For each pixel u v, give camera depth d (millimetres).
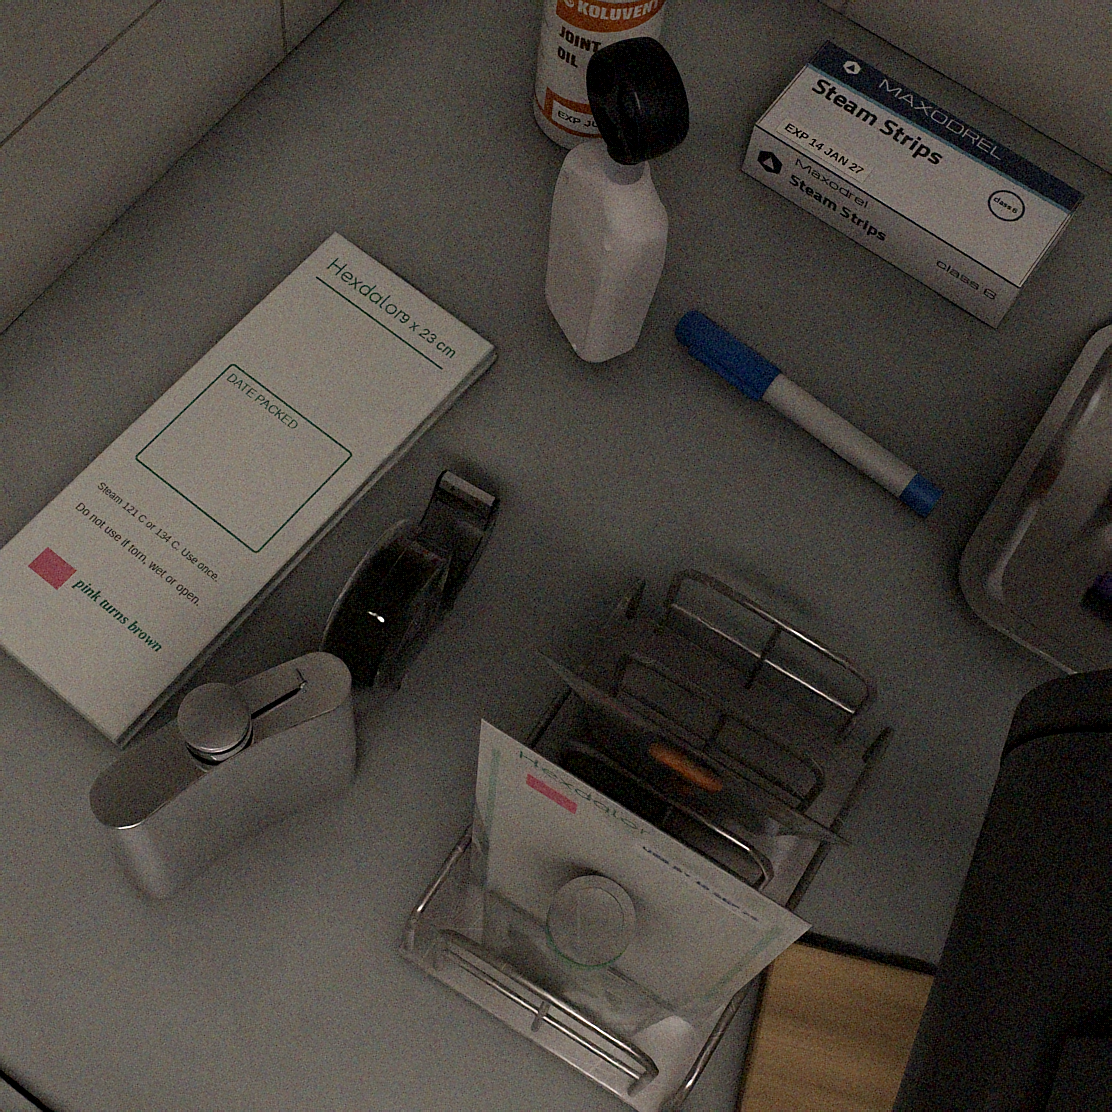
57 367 721
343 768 627
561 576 700
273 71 795
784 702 681
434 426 724
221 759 555
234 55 757
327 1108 606
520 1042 621
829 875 657
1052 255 788
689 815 588
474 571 698
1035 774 278
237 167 771
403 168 778
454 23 816
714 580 625
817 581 708
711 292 763
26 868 633
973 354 761
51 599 666
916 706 689
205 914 631
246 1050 612
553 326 749
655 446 729
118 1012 614
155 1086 605
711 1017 627
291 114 786
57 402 714
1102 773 267
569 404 734
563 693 629
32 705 659
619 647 685
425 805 655
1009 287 740
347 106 790
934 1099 255
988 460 739
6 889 629
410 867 645
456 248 762
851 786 668
